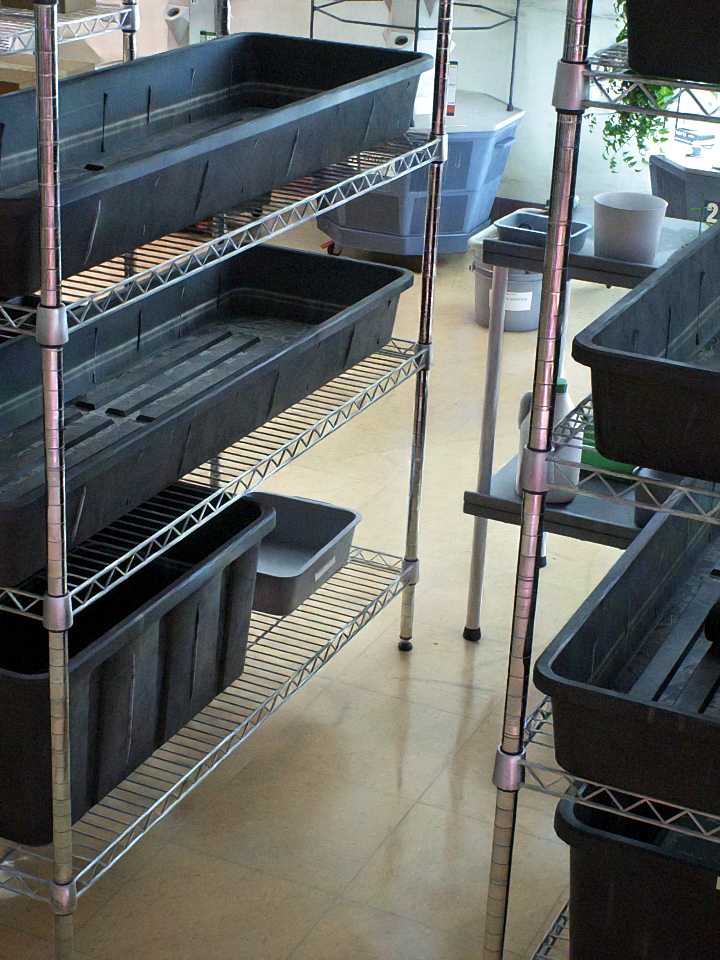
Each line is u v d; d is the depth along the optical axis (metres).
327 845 2.940
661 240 3.435
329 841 2.950
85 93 2.851
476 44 6.432
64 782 2.423
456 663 3.528
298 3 6.672
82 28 7.099
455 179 5.841
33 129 2.733
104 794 2.675
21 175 2.716
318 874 2.865
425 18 5.839
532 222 3.390
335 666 3.494
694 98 1.762
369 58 3.220
